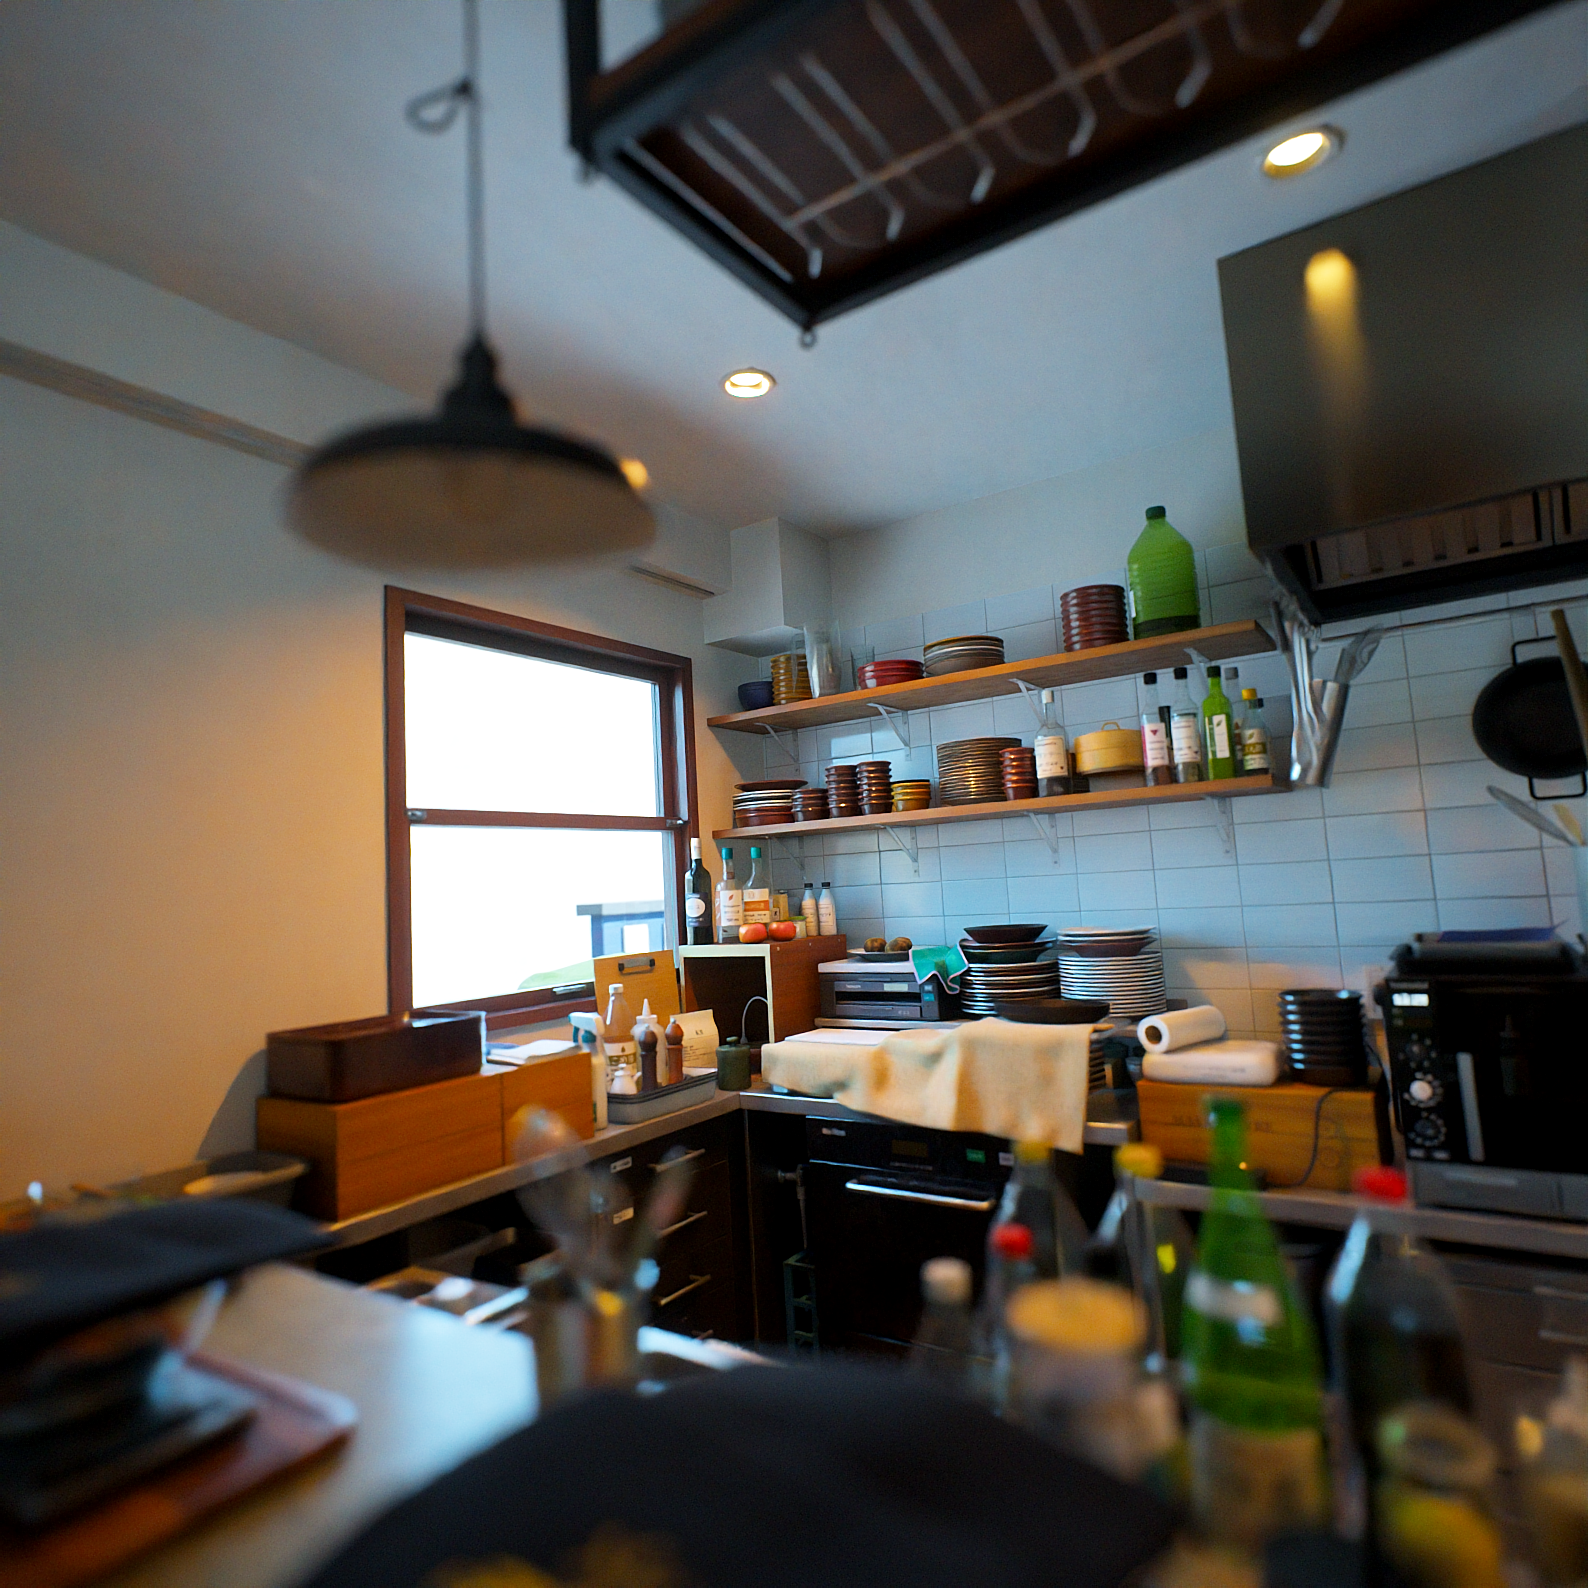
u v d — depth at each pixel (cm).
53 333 158.3
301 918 193.4
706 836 298.2
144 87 130.9
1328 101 98.5
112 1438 71.1
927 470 267.5
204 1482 68.8
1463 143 155.1
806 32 90.7
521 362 202.7
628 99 94.7
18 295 154.8
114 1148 163.5
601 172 102.6
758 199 106.3
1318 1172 182.8
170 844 175.5
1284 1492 79.1
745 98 97.9
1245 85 99.8
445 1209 178.8
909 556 300.6
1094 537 268.6
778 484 271.2
